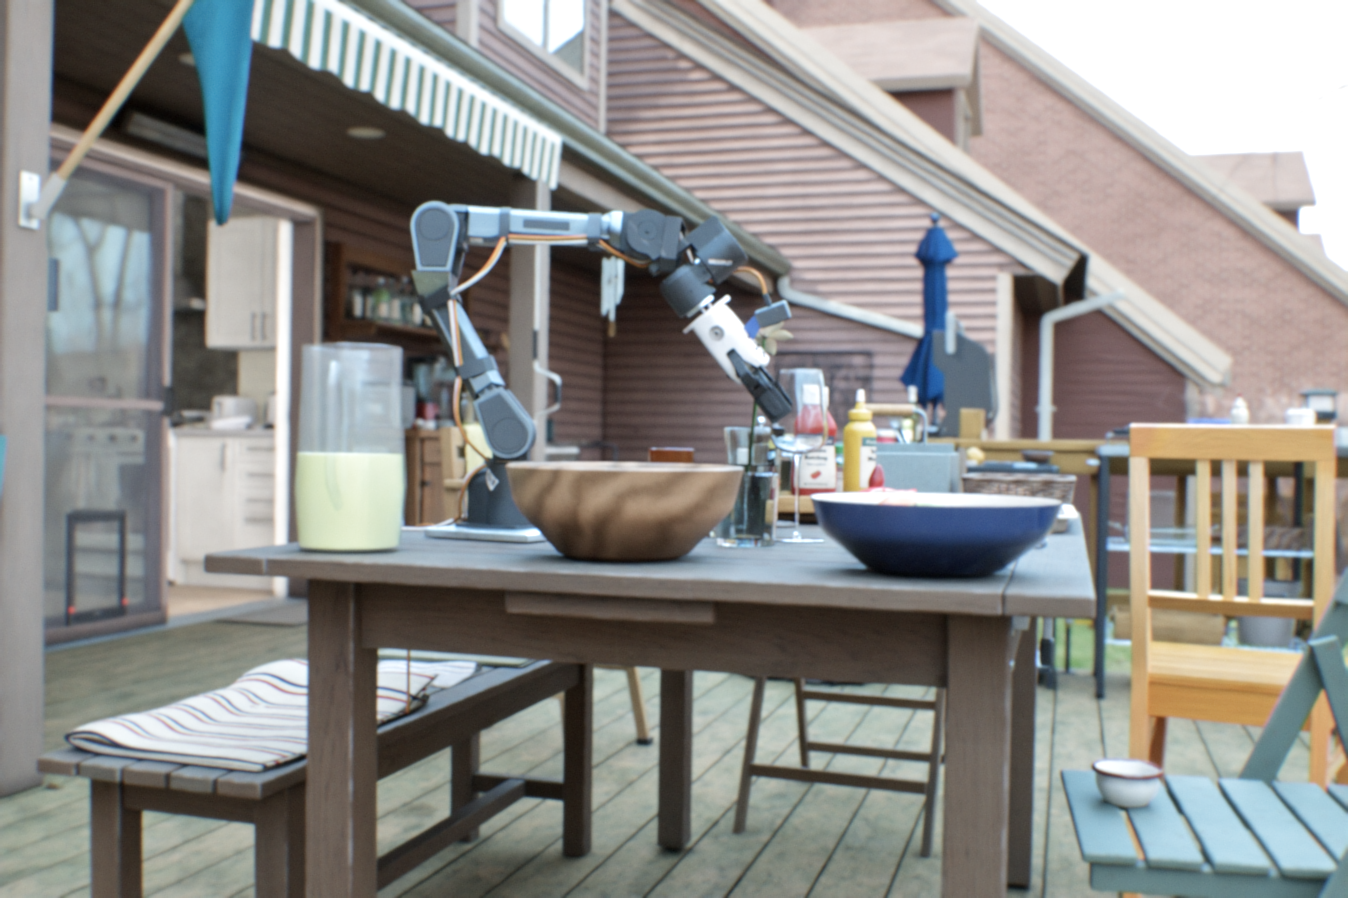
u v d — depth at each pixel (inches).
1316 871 48.28
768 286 414.38
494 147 200.55
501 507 65.51
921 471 97.28
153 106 217.55
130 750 64.50
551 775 130.83
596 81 393.33
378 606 56.54
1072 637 325.86
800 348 419.68
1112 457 194.60
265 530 283.67
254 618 236.72
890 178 409.56
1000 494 92.15
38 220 120.59
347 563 52.38
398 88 171.42
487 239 65.73
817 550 61.37
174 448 290.16
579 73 379.89
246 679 79.49
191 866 100.64
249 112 221.33
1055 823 116.24
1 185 116.79
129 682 175.14
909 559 48.12
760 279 65.88
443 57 188.90
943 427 258.21
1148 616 91.25
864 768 135.69
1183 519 193.05
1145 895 97.43
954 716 48.56
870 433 83.95
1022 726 98.08
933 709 122.21
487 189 287.98
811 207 418.52
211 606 255.41
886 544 47.81
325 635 56.54
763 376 65.41
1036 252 396.51
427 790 124.28
